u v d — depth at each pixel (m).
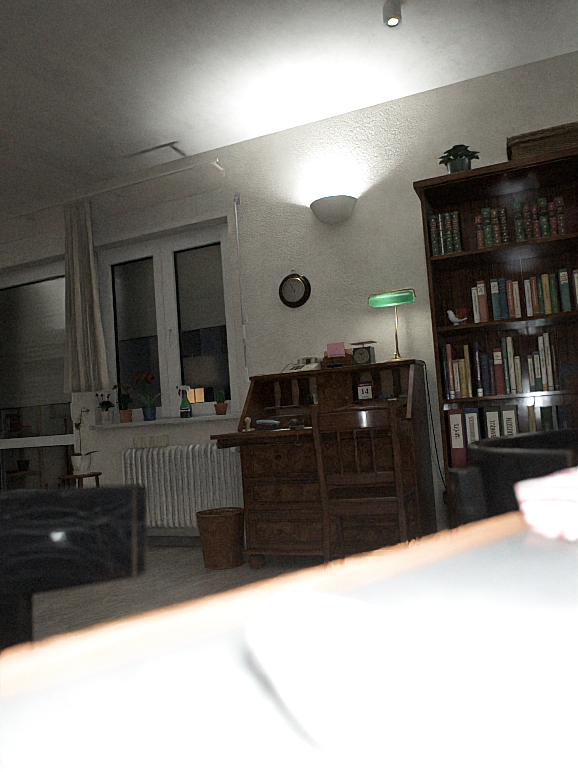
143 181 3.962
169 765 0.087
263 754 0.089
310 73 3.156
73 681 0.120
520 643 0.123
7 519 0.474
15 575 0.466
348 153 3.582
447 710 0.066
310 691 0.084
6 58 2.823
